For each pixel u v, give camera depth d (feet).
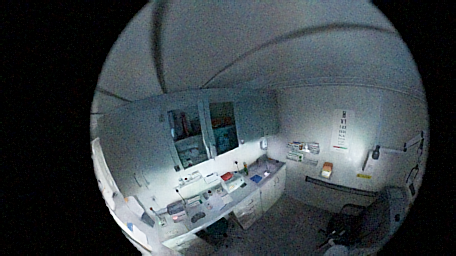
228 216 4.643
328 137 3.751
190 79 1.436
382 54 0.301
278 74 2.019
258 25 0.496
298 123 4.603
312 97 3.827
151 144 1.504
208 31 0.458
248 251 2.574
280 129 5.399
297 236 3.164
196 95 2.332
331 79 2.149
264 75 2.178
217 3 0.215
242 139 3.673
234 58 1.064
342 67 1.167
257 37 0.666
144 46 0.217
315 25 0.419
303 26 0.467
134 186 0.933
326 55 0.905
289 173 5.691
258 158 5.464
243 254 2.378
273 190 5.014
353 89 2.555
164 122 1.746
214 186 3.906
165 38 0.306
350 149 3.123
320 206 4.527
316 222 3.681
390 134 1.666
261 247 2.811
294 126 4.788
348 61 0.881
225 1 0.215
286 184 6.069
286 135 5.232
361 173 2.786
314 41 0.658
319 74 1.844
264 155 6.382
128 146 0.966
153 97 1.459
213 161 2.885
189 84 1.706
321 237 2.639
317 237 2.733
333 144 3.630
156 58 0.501
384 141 1.919
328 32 0.457
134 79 0.474
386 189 1.483
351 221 1.934
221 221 3.201
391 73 0.479
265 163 5.908
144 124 1.334
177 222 1.820
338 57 0.867
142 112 1.258
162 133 1.727
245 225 3.633
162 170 1.709
